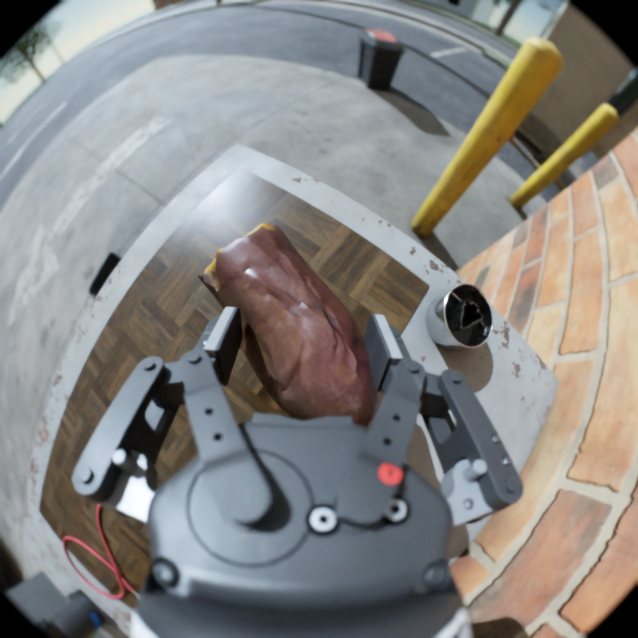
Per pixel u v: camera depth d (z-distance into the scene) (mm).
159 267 181
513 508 144
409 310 180
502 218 1150
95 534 126
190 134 1208
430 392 86
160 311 174
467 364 175
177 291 178
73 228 1065
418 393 79
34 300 962
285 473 55
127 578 116
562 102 727
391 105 1320
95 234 1054
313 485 52
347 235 190
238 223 190
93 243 1042
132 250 185
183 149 1177
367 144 1202
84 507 132
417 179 1161
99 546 122
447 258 1071
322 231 190
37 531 105
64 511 125
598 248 185
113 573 114
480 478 55
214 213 192
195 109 1278
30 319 936
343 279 183
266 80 1366
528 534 106
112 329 170
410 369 87
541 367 176
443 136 1272
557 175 754
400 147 1212
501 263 518
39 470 133
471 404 75
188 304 176
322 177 1134
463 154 578
